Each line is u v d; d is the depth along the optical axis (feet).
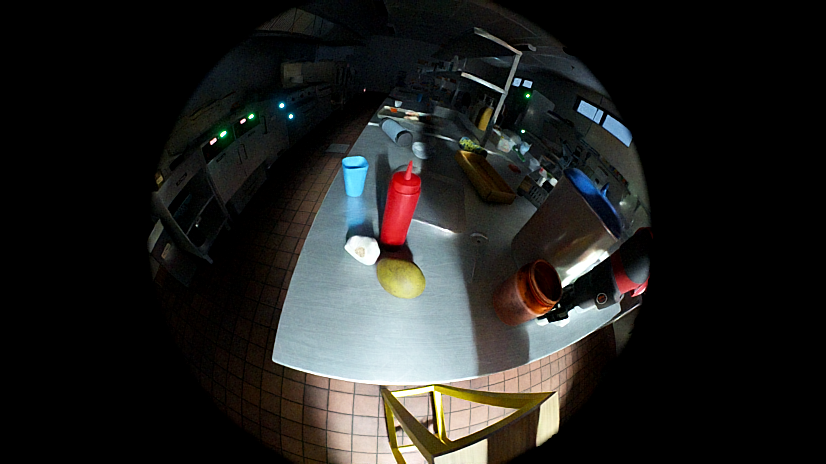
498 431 0.508
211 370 1.661
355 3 3.318
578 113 6.014
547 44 3.007
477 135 4.018
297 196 5.547
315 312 0.958
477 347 0.977
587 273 0.732
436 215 1.677
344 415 2.211
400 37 13.115
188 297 2.410
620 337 2.698
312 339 0.853
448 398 2.729
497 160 3.107
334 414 2.177
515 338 1.031
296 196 5.539
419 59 15.224
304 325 0.891
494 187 2.234
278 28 3.011
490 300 1.215
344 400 2.440
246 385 1.917
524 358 0.926
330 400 2.370
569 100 6.388
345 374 0.770
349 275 1.160
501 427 0.542
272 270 3.828
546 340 1.021
